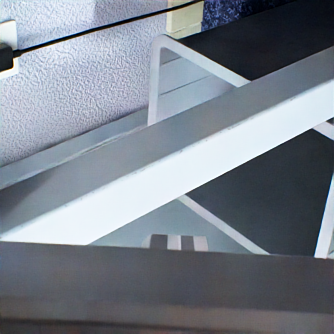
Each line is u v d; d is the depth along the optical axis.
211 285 0.106
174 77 0.971
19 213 0.452
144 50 1.304
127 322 0.097
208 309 0.098
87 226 0.483
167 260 0.114
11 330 0.095
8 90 1.142
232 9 1.291
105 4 1.195
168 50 0.939
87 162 0.498
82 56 1.212
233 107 0.566
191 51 0.885
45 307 0.098
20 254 0.114
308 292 0.105
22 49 1.095
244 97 0.579
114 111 1.323
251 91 0.588
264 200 0.997
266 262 0.116
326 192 1.018
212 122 0.547
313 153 1.089
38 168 1.158
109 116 1.320
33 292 0.100
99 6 1.188
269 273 0.111
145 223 1.131
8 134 1.182
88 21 1.187
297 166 1.062
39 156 1.184
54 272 0.107
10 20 1.080
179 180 0.529
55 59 1.176
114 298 0.099
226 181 1.026
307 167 1.061
